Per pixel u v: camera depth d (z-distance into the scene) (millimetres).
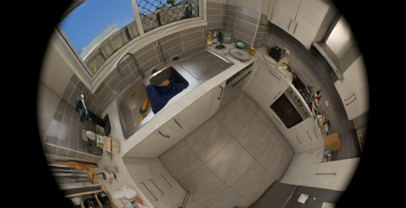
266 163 1077
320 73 383
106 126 499
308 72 634
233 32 969
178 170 1111
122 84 674
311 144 553
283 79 828
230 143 1311
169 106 626
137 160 628
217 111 1439
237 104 1623
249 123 1450
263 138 1306
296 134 904
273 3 280
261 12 453
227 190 922
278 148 1172
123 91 711
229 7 650
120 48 459
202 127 1442
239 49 961
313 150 473
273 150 1172
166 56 865
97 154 305
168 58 817
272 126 1393
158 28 575
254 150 1225
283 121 1127
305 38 290
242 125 1440
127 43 483
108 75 474
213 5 591
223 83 821
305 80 764
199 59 877
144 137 517
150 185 476
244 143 1297
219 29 983
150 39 579
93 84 351
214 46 1009
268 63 898
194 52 932
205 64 836
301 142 800
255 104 1619
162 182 675
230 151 1251
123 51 484
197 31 842
